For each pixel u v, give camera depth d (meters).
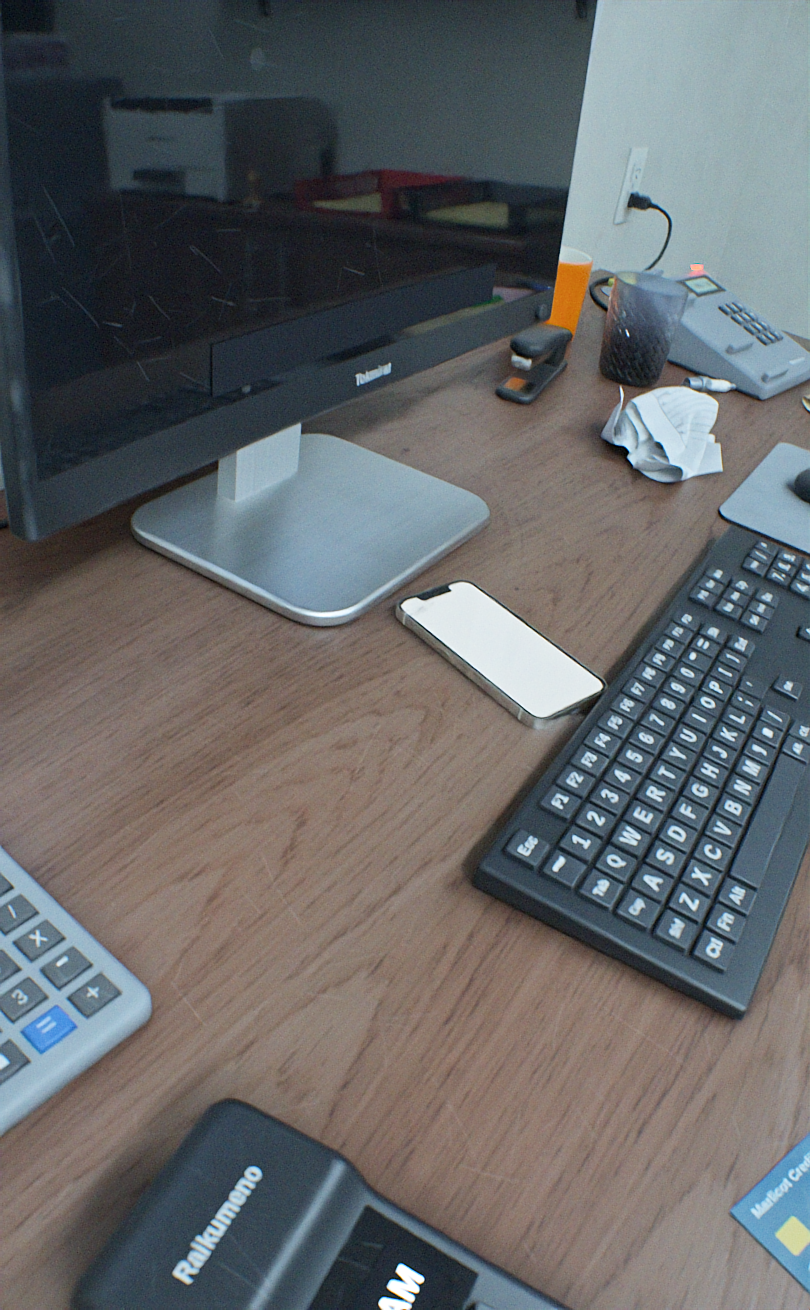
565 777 0.502
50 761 0.478
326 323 0.558
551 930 0.450
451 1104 0.373
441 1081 0.380
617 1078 0.393
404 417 0.877
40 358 0.396
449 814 0.498
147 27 0.370
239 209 0.462
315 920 0.432
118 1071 0.359
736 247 2.041
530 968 0.431
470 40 0.566
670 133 1.508
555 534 0.749
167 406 0.474
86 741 0.494
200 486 0.696
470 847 0.483
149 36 0.373
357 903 0.444
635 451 0.875
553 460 0.857
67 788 0.467
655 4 1.252
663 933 0.436
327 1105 0.364
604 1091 0.388
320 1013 0.396
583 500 0.804
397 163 0.556
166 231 0.427
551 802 0.486
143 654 0.556
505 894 0.451
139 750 0.496
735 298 1.226
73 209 0.379
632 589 0.704
